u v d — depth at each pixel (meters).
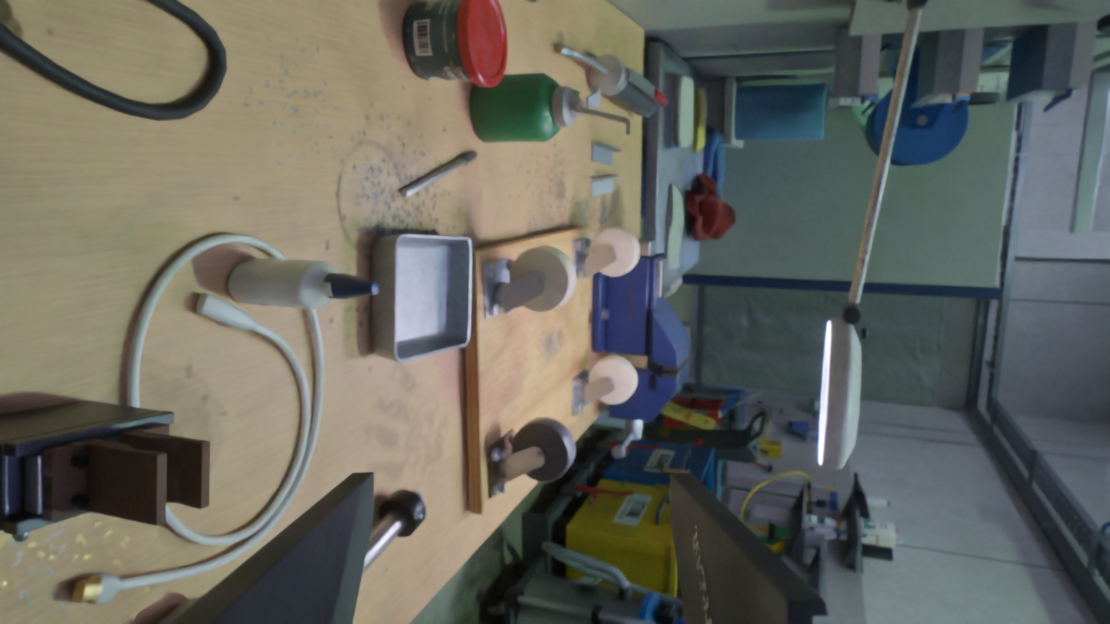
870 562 4.986
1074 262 7.590
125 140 0.388
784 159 2.814
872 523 5.110
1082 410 7.814
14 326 0.340
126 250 0.393
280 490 0.518
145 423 0.342
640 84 1.169
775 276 2.907
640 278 1.232
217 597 0.084
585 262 1.065
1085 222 3.699
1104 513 5.698
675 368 1.217
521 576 3.320
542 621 2.963
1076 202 3.700
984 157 2.587
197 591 0.455
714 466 4.536
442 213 0.722
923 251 2.709
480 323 0.771
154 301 0.404
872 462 6.712
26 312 0.345
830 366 0.757
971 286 2.678
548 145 0.991
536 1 0.890
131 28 0.387
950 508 5.787
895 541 4.992
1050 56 1.317
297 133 0.515
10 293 0.337
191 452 0.317
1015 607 4.466
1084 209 3.690
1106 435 7.393
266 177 0.489
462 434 0.796
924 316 2.954
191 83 0.426
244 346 0.480
